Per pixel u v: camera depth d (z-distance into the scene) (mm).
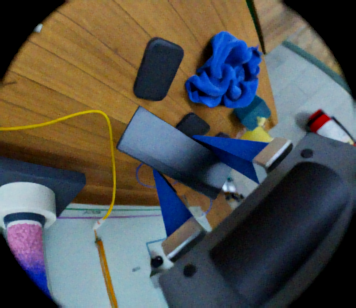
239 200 1102
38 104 229
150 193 619
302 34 1364
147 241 345
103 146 354
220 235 76
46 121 256
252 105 397
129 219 348
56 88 225
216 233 78
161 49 232
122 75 253
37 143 278
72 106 257
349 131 923
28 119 238
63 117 263
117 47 218
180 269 74
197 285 65
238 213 79
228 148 127
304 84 1169
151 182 570
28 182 160
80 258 226
